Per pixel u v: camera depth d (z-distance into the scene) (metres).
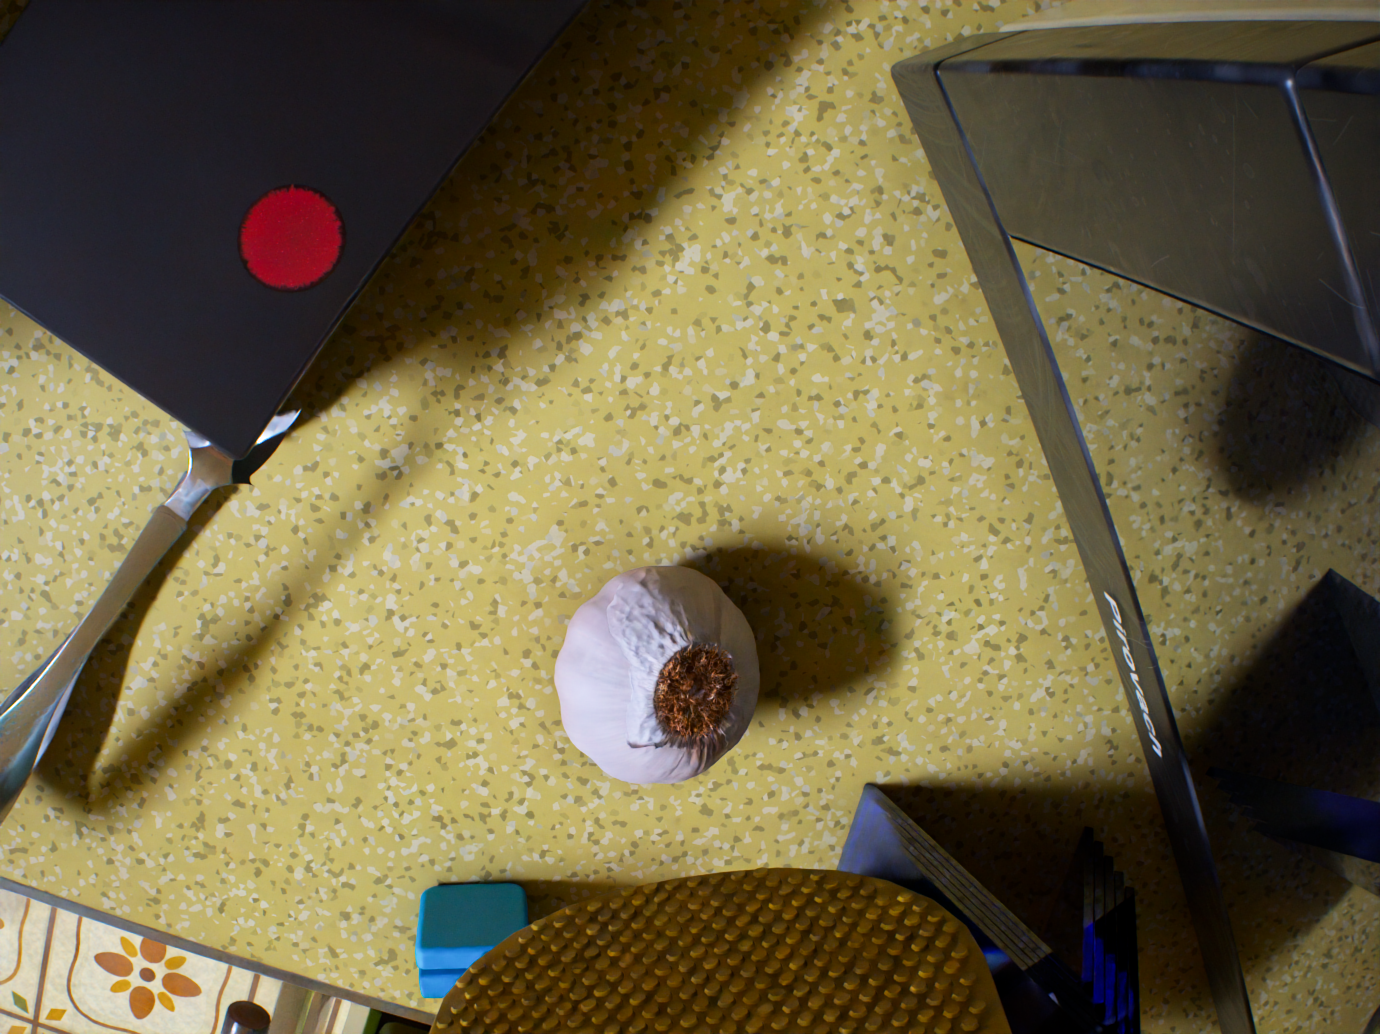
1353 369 0.183
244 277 0.331
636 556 0.422
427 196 0.328
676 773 0.404
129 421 0.393
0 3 0.340
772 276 0.394
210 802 0.440
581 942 0.273
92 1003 1.513
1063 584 0.435
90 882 0.447
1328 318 0.182
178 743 0.432
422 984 0.431
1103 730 0.456
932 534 0.426
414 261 0.384
